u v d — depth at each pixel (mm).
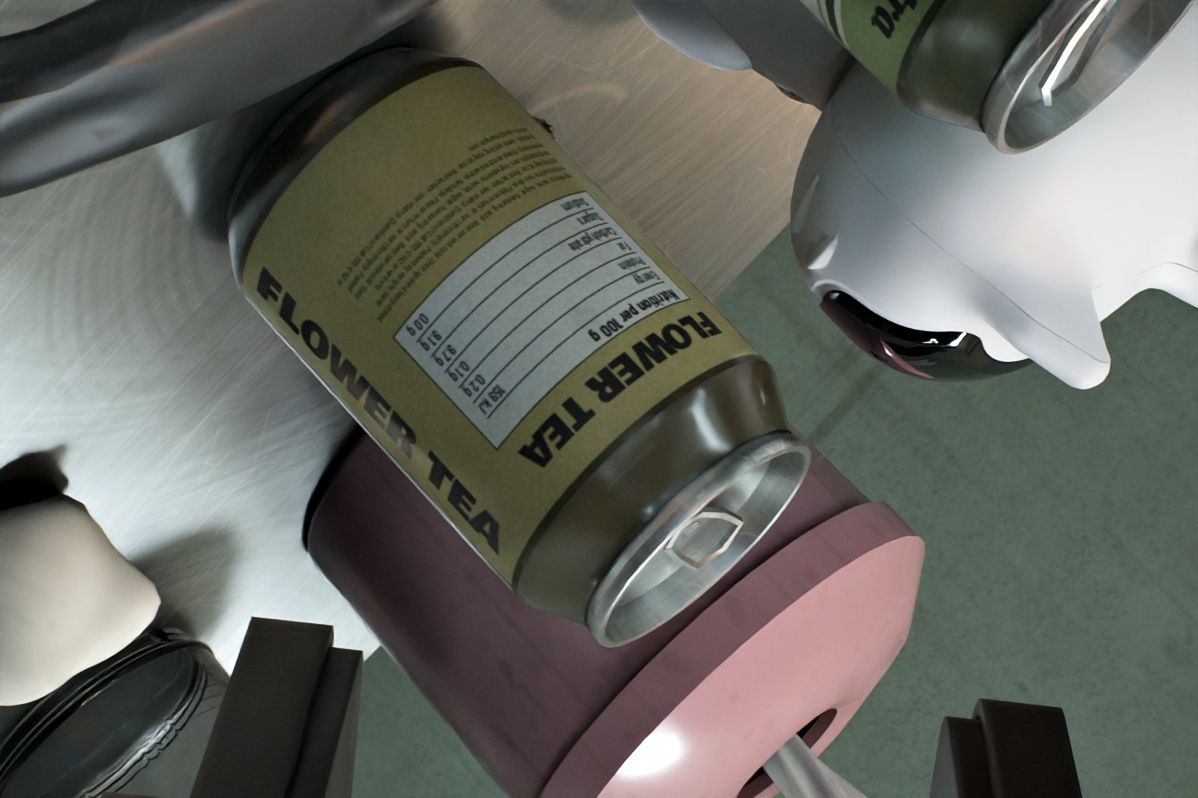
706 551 635
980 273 607
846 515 775
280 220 619
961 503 1459
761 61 656
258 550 802
